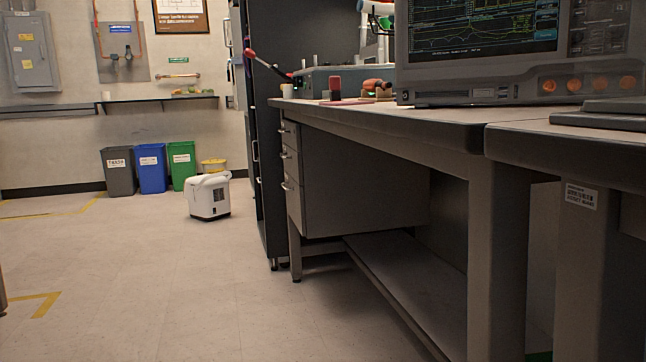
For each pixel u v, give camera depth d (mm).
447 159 627
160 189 4483
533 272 1556
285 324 1876
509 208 520
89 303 2168
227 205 3507
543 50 588
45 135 4556
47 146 4577
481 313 556
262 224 2795
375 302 2024
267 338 1778
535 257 1538
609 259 372
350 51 2260
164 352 1722
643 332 394
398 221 1875
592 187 373
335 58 2250
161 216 3643
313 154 1744
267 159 2265
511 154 386
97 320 1999
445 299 1592
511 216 522
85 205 4153
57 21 4403
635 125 311
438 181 2170
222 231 3168
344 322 1867
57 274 2550
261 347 1719
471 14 629
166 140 4814
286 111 2020
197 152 4906
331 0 2195
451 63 656
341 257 2574
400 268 1875
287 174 2037
